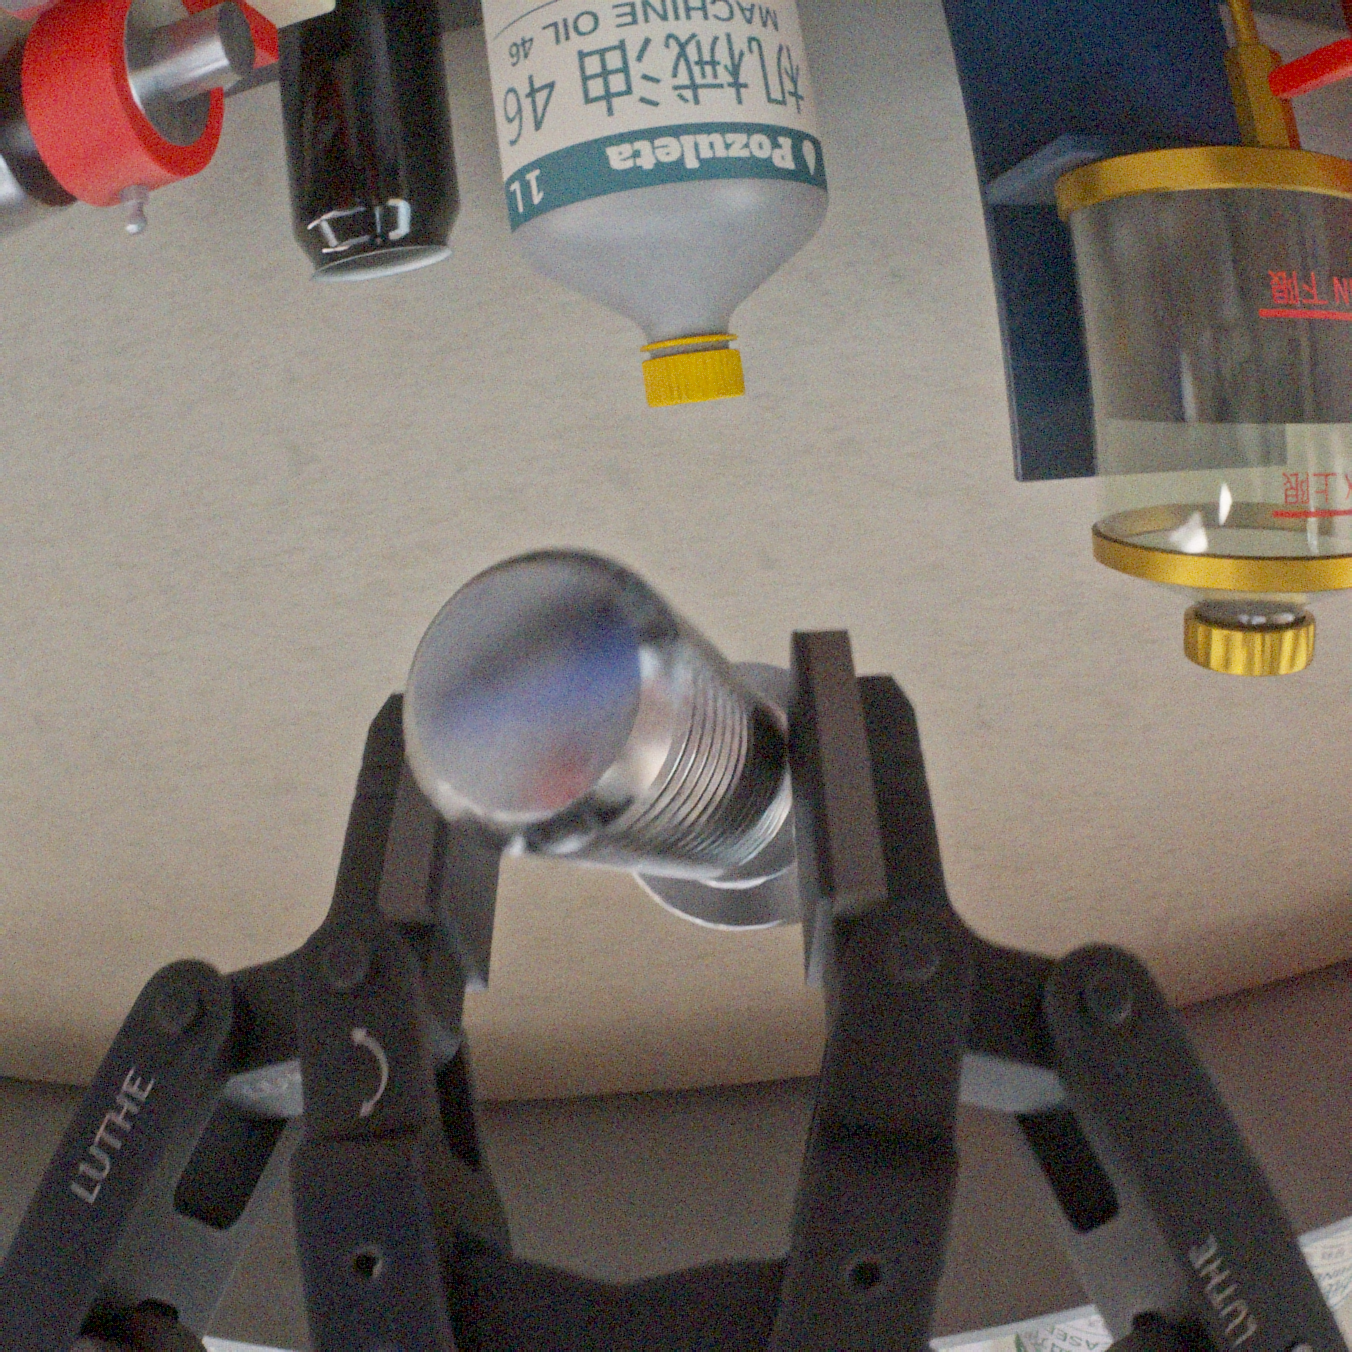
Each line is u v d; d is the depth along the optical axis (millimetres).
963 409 421
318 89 283
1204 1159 69
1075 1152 89
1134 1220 70
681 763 91
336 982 85
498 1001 519
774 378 420
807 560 444
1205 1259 63
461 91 381
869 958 86
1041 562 440
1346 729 461
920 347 413
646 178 248
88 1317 64
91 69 166
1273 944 502
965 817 480
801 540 441
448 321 414
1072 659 454
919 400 420
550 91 248
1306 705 457
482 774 88
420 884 94
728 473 433
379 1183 69
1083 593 444
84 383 422
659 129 243
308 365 421
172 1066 81
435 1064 98
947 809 479
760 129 251
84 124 175
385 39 281
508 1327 66
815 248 401
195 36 183
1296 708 458
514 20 246
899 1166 69
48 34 161
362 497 439
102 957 525
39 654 466
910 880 96
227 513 442
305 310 413
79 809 494
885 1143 72
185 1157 78
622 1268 403
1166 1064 76
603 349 418
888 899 95
